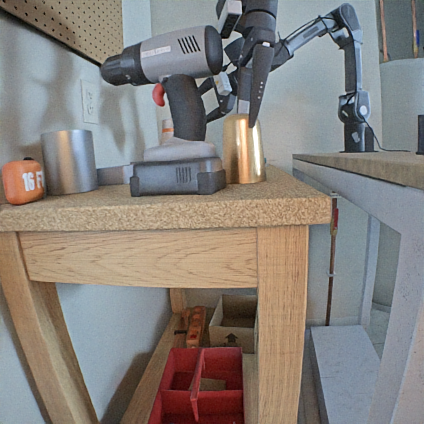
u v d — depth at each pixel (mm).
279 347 334
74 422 419
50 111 528
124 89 889
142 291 986
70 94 595
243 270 323
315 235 1246
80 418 434
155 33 1139
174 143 343
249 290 1338
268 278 316
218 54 319
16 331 410
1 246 354
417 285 148
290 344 331
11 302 374
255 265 321
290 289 316
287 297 318
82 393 453
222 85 628
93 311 660
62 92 565
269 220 281
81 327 601
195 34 304
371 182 234
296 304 319
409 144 1226
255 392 761
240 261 322
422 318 144
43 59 496
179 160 340
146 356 965
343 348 870
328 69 1092
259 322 330
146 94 1095
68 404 411
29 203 377
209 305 1380
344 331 963
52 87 530
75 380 440
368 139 742
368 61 1062
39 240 350
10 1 379
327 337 943
